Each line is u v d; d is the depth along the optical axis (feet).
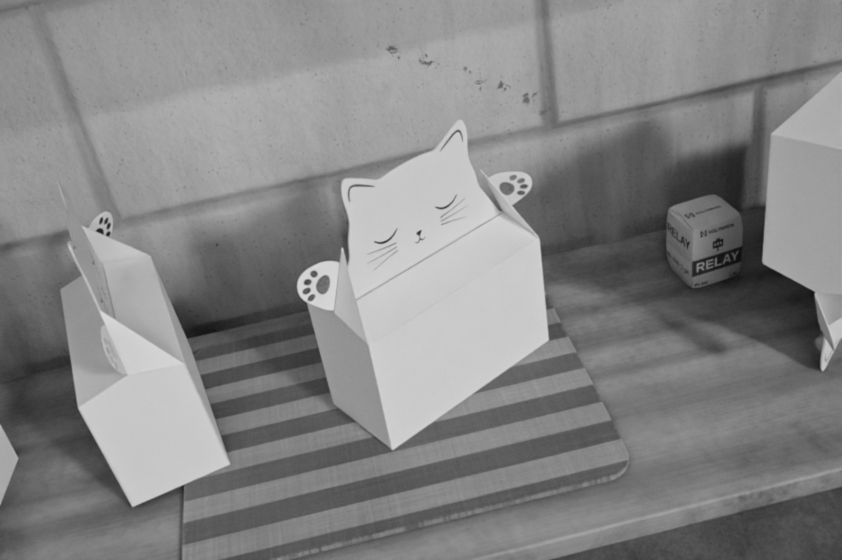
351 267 2.126
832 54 2.962
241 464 2.290
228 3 2.564
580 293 2.658
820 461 2.051
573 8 2.737
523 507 2.070
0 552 2.192
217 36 2.606
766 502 2.040
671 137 3.021
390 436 2.230
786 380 2.263
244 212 2.902
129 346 2.064
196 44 2.608
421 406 2.263
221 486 2.240
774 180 1.986
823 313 2.105
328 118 2.788
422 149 2.894
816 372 2.270
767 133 3.075
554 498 2.078
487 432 2.254
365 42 2.686
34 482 2.366
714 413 2.212
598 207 3.113
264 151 2.808
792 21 2.878
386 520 2.081
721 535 2.680
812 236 1.991
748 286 2.572
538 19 2.747
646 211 3.154
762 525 2.687
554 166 3.003
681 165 3.083
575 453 2.158
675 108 2.974
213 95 2.692
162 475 2.228
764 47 2.908
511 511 2.066
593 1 2.736
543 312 2.437
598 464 2.121
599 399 2.288
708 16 2.822
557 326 2.535
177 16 2.559
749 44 2.894
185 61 2.627
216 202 2.877
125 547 2.148
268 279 3.042
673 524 2.026
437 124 2.858
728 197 3.181
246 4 2.574
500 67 2.796
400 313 2.142
